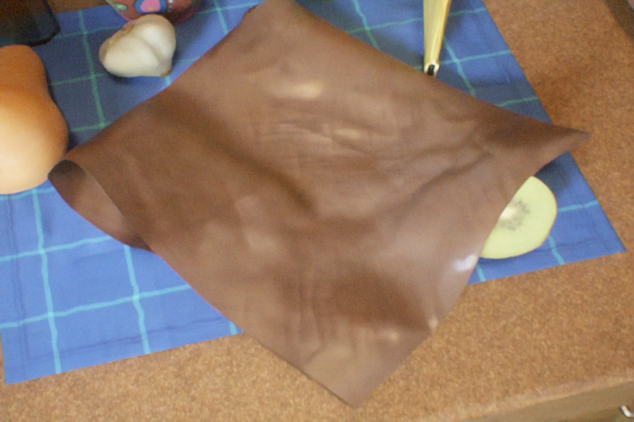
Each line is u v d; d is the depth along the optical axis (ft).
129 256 1.320
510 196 1.193
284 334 1.211
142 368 1.222
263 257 1.284
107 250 1.327
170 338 1.241
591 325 1.252
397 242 1.295
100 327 1.253
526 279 1.296
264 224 1.304
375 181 1.370
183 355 1.232
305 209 1.343
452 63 1.539
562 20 1.604
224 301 1.235
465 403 1.187
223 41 1.515
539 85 1.514
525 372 1.212
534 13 1.616
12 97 1.248
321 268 1.291
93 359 1.225
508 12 1.618
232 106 1.466
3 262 1.319
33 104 1.260
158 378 1.213
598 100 1.493
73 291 1.287
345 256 1.307
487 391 1.197
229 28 1.595
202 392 1.200
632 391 1.362
